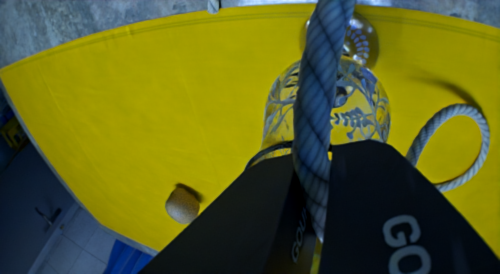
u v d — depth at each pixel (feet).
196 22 0.670
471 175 0.613
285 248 0.164
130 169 1.361
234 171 1.032
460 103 0.485
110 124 1.146
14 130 6.187
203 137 0.964
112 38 0.801
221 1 0.611
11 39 1.051
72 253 3.397
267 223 0.166
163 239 1.992
